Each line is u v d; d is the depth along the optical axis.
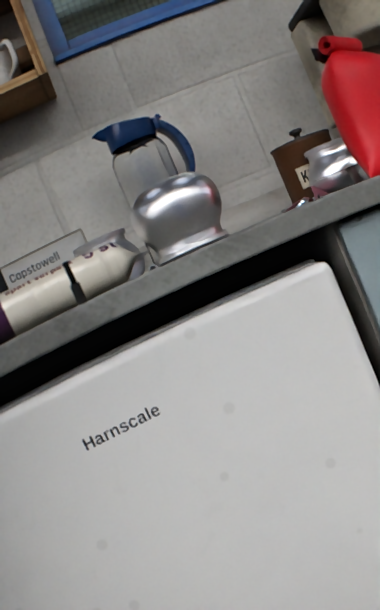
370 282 0.839
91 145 1.231
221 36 1.258
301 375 0.819
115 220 1.274
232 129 1.305
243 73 1.288
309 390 0.825
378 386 0.851
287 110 1.327
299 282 0.798
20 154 1.195
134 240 1.292
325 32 1.154
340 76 0.809
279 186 1.354
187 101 1.268
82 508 0.772
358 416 0.848
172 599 0.822
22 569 0.763
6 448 0.735
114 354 0.778
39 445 0.746
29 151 1.199
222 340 0.785
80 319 0.732
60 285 0.795
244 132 1.313
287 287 0.795
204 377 0.787
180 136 1.154
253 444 0.817
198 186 0.758
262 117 1.316
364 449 0.857
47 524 0.763
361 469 0.861
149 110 1.250
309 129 1.348
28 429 0.739
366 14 1.019
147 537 0.800
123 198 1.270
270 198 1.327
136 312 1.320
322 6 1.063
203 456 0.803
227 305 0.783
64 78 1.188
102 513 0.780
